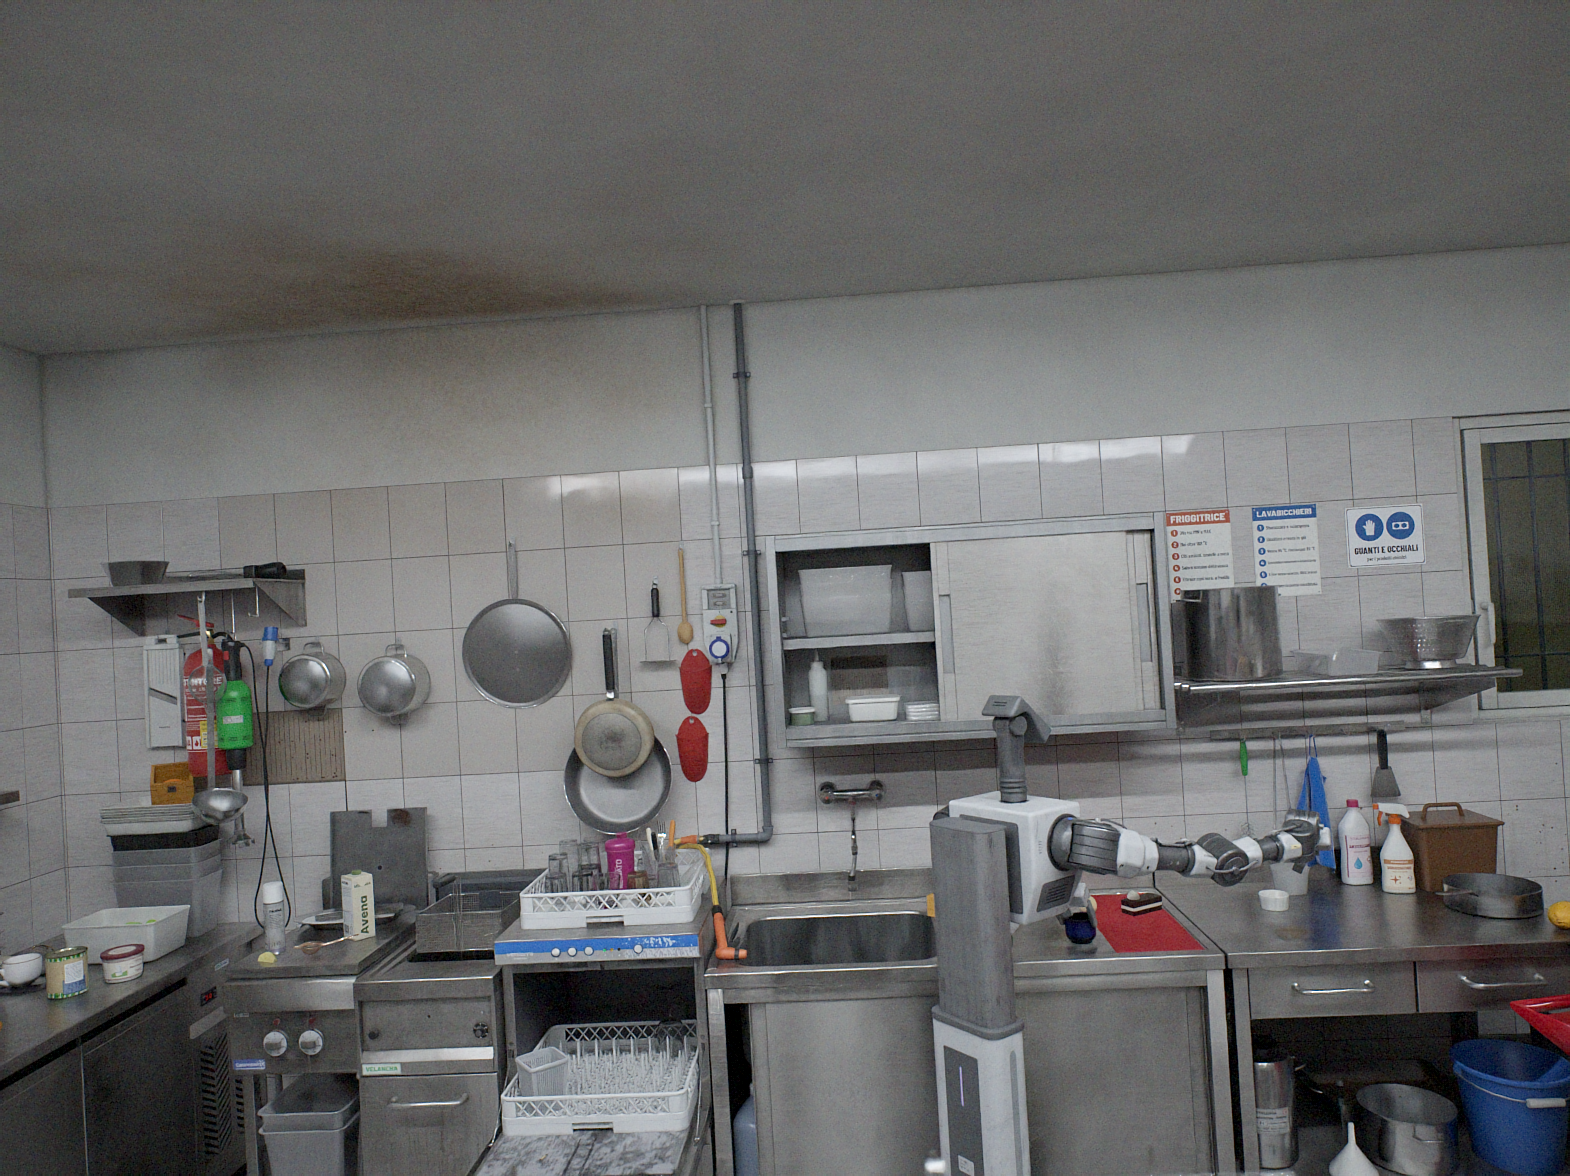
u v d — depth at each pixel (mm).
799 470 3618
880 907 3473
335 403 3708
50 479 3762
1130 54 2088
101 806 3742
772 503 3622
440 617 3681
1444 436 3502
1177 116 2377
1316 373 3526
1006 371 3582
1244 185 2815
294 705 3597
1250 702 3528
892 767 3590
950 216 2917
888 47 2009
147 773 3733
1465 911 3043
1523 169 2816
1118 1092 2893
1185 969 2846
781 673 3254
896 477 3599
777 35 1945
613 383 3655
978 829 2340
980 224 2994
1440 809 3491
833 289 3529
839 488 3610
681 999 3522
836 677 3591
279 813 3706
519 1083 2984
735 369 3632
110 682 3744
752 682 3620
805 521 3615
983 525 3225
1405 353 3511
